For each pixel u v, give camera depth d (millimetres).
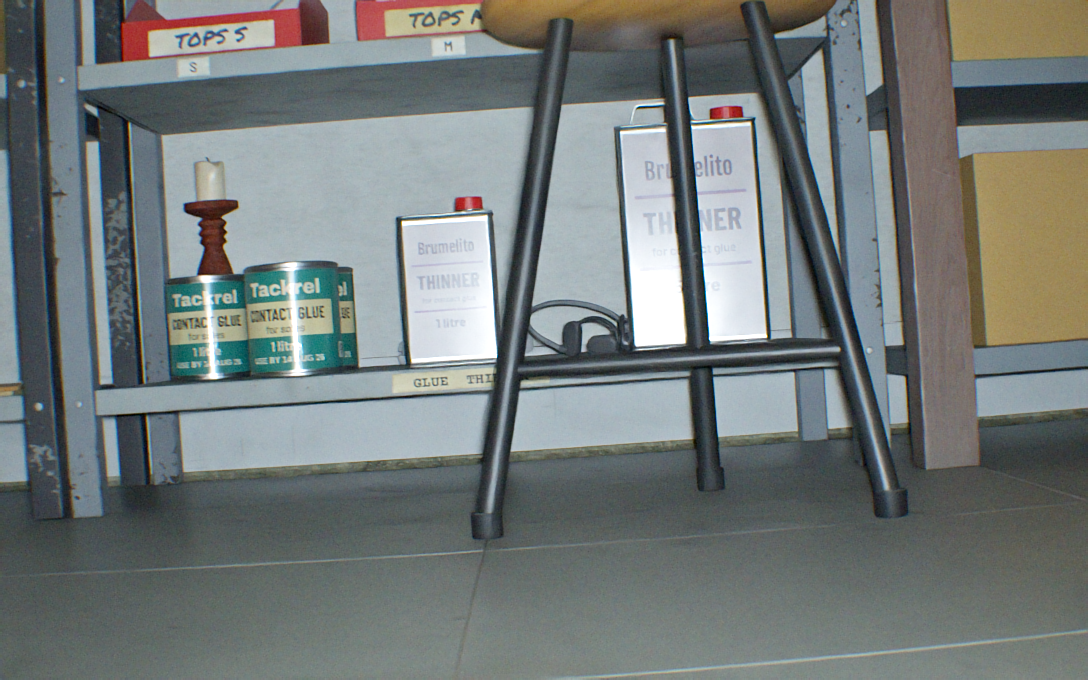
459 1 1834
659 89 2088
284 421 2180
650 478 1807
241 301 1981
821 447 2047
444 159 2194
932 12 1658
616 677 790
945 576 1003
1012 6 1813
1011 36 1813
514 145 2195
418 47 1750
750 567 1109
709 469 1624
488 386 1749
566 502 1618
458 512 1590
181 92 1826
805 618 905
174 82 1753
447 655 874
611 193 2196
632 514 1476
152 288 2140
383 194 2194
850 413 2185
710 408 1612
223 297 1962
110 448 2179
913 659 773
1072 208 1811
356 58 1749
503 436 1373
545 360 1381
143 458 2140
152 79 1748
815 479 1662
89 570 1305
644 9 1386
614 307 2195
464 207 1834
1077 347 1761
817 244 1344
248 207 2193
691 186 1563
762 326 1917
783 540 1230
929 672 741
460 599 1061
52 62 1746
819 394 2145
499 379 1379
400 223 1819
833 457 1894
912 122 1657
